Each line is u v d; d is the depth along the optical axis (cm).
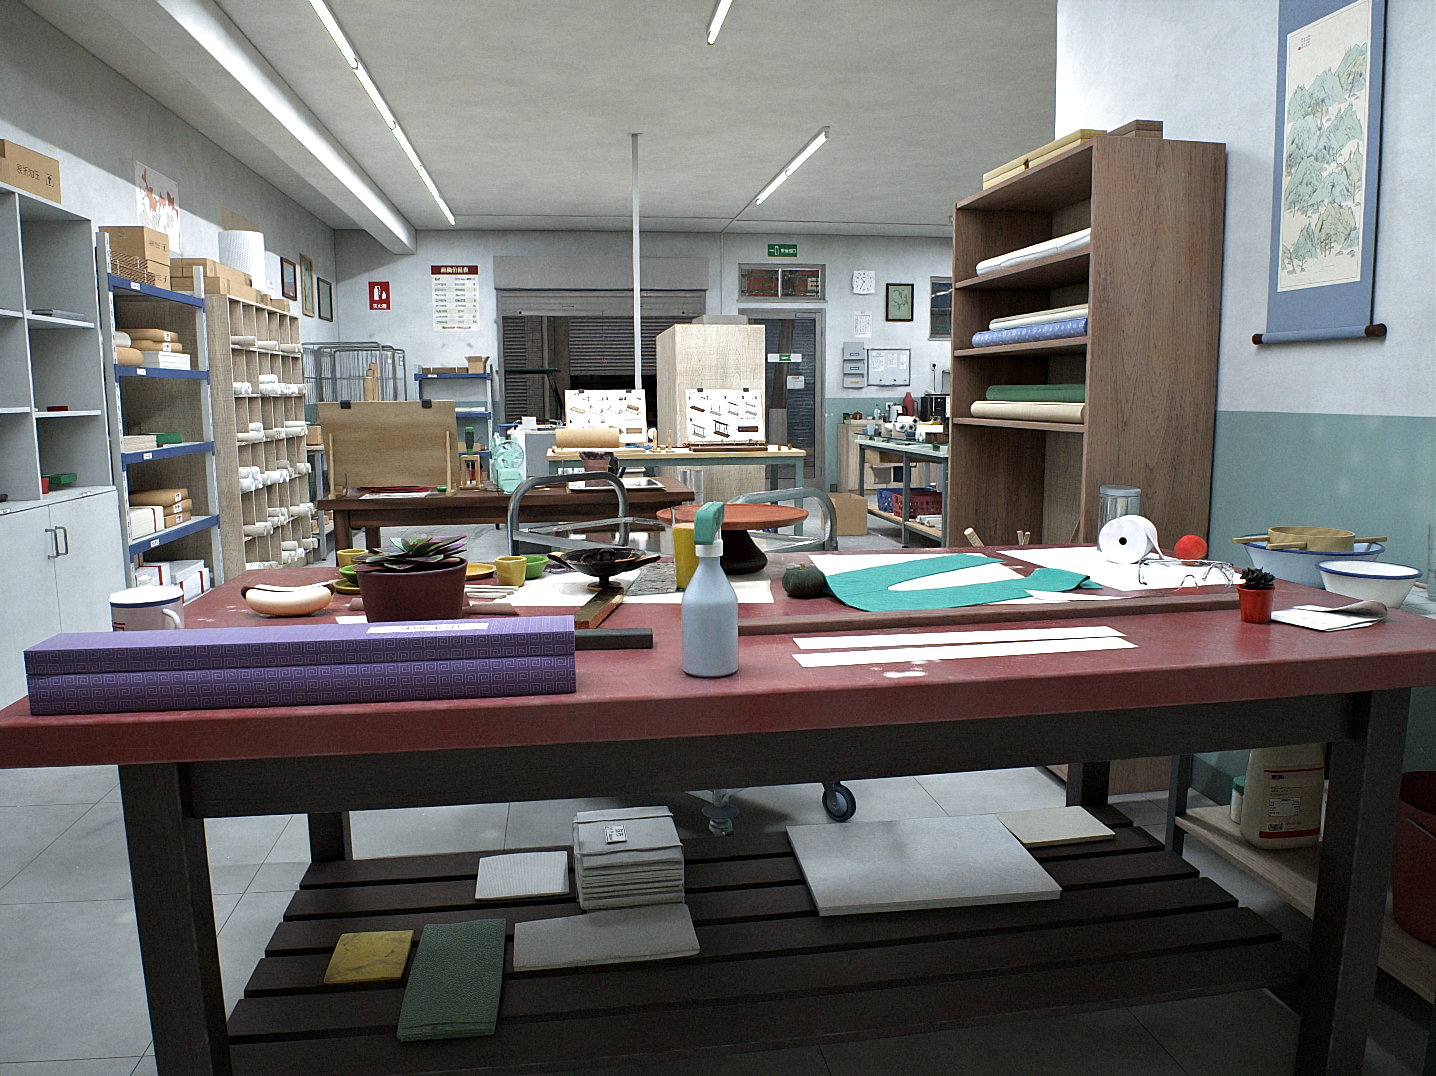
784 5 448.8
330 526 731.9
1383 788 140.7
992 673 122.7
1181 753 138.1
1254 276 251.4
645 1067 167.0
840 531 799.7
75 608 370.2
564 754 124.9
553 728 114.0
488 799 124.3
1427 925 164.1
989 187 318.4
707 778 128.1
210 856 245.0
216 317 519.9
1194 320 262.9
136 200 541.3
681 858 179.3
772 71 543.6
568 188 851.5
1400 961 160.1
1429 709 200.9
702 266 1072.9
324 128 637.1
